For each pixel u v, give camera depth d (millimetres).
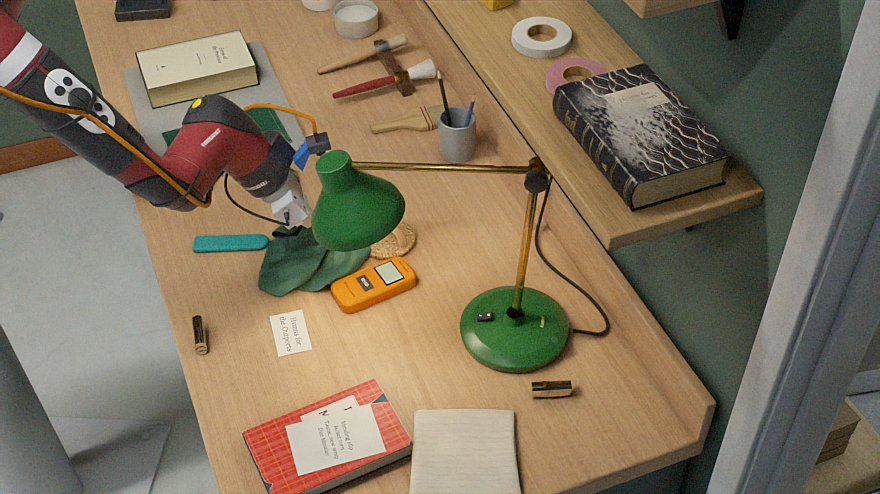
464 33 1487
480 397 1613
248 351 1683
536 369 1644
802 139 1149
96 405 2713
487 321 1681
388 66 2198
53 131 1424
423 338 1697
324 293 1770
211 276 1801
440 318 1727
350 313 1733
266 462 1499
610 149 1232
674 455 1555
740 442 1466
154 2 2366
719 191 1246
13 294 2991
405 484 1507
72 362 2814
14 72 1368
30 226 3187
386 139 2055
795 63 1122
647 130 1255
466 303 1749
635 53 1448
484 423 1563
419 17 2247
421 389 1625
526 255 1560
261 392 1626
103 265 3067
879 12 962
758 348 1342
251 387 1633
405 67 2223
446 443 1540
